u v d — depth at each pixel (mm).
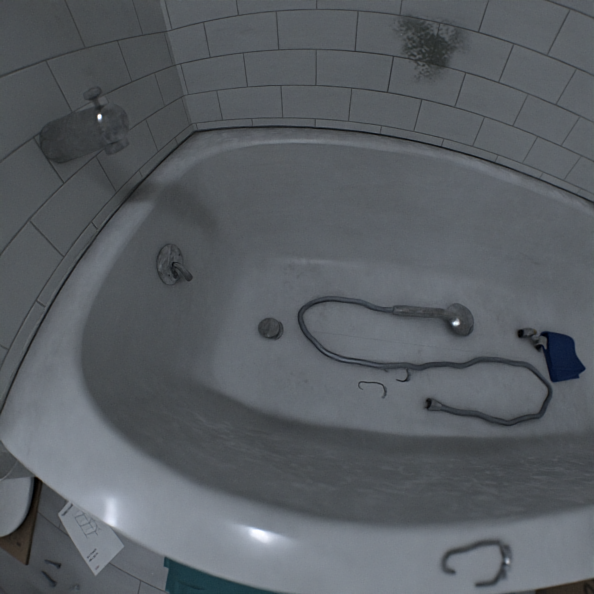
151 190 384
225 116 492
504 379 492
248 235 643
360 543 134
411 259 637
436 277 639
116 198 359
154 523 144
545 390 456
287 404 506
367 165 480
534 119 305
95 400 211
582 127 264
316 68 370
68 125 183
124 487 158
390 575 117
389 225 586
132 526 141
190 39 330
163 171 420
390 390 512
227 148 464
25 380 208
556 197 375
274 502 169
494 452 376
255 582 121
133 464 170
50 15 129
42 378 210
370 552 129
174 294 455
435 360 540
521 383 478
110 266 304
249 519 149
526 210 431
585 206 359
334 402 505
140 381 331
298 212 606
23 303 223
